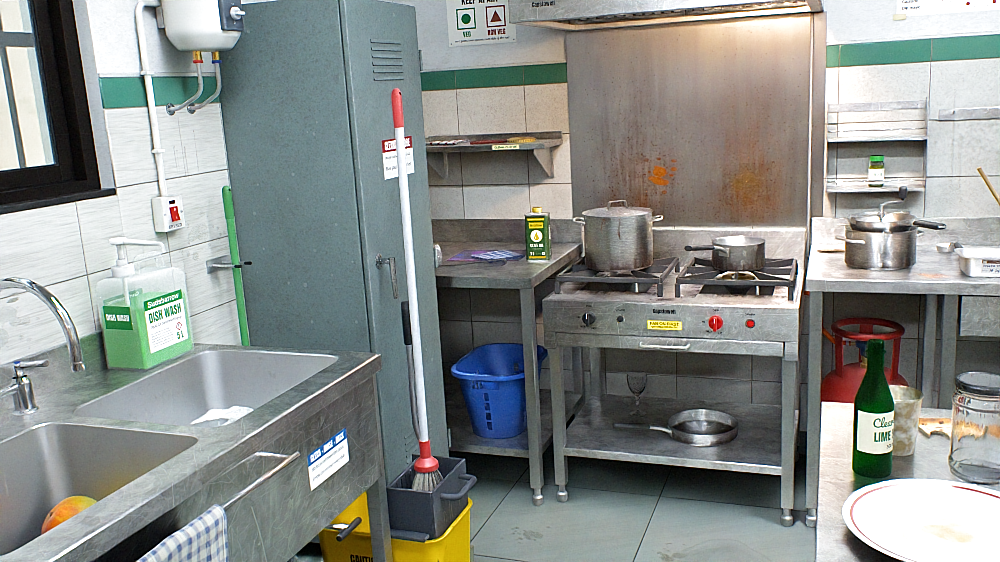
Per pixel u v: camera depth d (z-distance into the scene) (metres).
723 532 3.018
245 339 2.728
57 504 1.933
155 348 2.257
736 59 3.338
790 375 2.906
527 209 3.759
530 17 2.866
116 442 1.868
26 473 1.870
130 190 2.373
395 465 2.854
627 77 3.491
